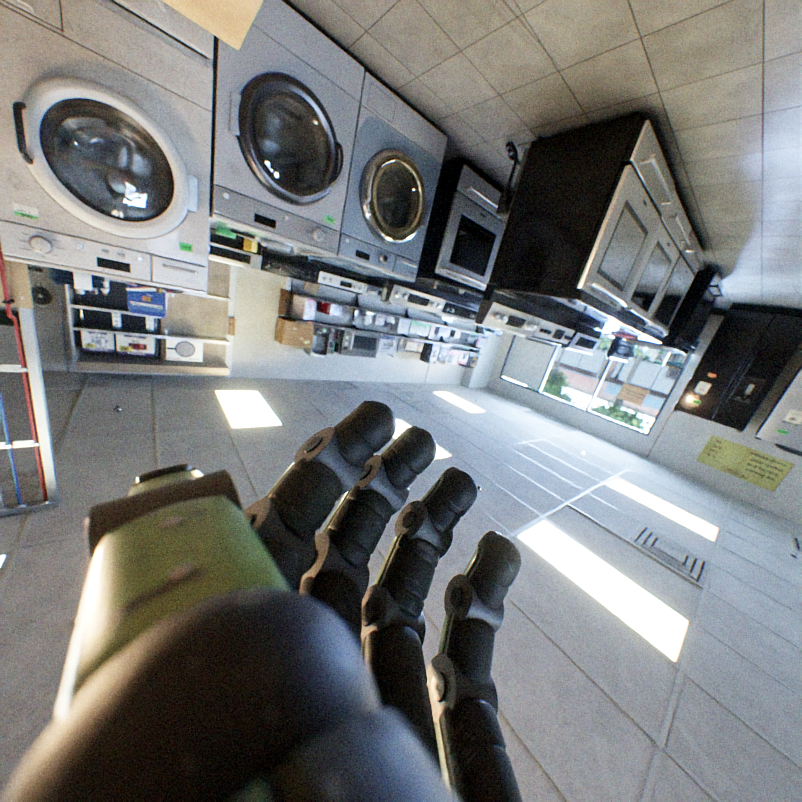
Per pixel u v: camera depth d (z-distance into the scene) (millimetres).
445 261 2578
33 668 1204
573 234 1729
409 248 2252
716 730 1582
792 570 3260
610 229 1651
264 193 1595
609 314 2079
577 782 1265
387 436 85
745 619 2395
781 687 1905
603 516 3394
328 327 5058
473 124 1928
